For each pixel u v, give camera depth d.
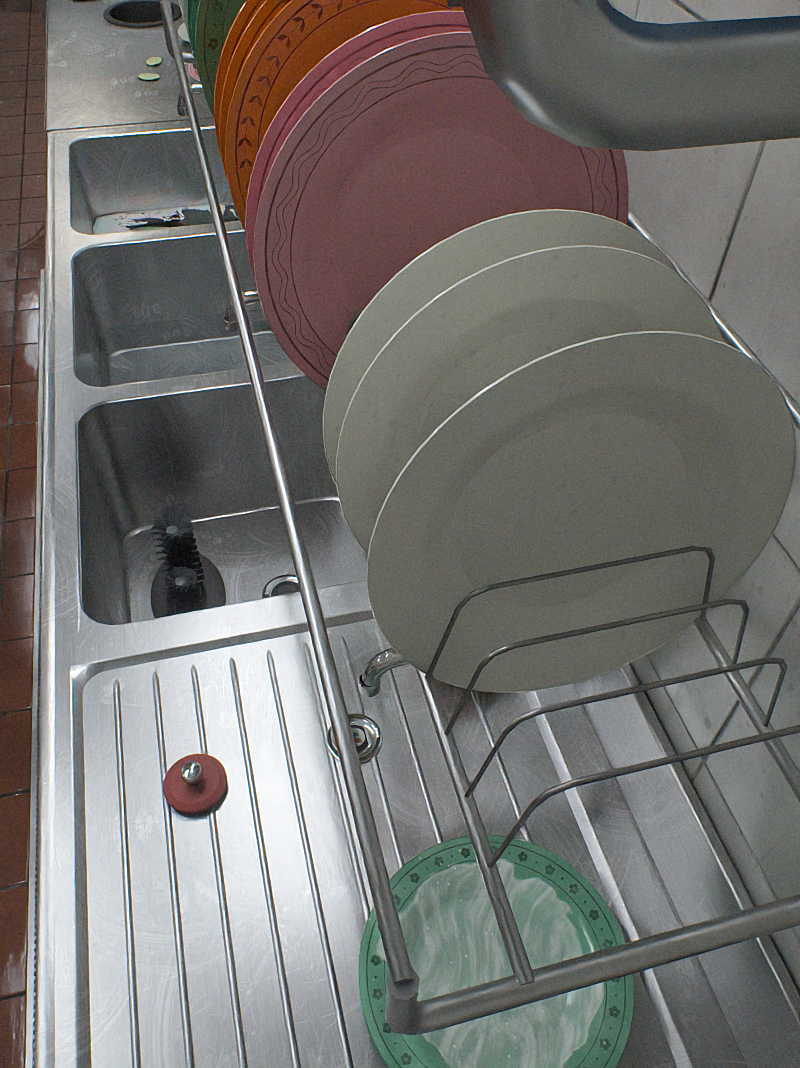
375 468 0.452
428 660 0.451
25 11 4.851
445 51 0.483
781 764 0.429
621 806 0.929
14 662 2.020
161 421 1.398
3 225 3.320
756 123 0.087
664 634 0.490
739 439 0.412
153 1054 0.768
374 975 0.786
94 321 1.726
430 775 0.953
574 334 0.447
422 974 0.804
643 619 0.399
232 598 1.448
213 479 1.511
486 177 0.554
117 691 1.008
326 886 0.870
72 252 1.628
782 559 0.622
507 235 0.422
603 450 0.411
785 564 0.620
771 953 0.709
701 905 0.803
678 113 0.083
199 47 0.745
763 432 0.410
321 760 0.961
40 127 3.889
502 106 0.518
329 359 0.593
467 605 0.450
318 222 0.538
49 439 1.282
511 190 0.564
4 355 2.786
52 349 1.427
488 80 0.502
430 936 0.826
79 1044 0.766
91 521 1.267
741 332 0.623
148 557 1.501
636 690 0.373
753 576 0.661
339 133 0.499
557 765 0.963
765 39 0.084
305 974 0.815
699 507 0.449
